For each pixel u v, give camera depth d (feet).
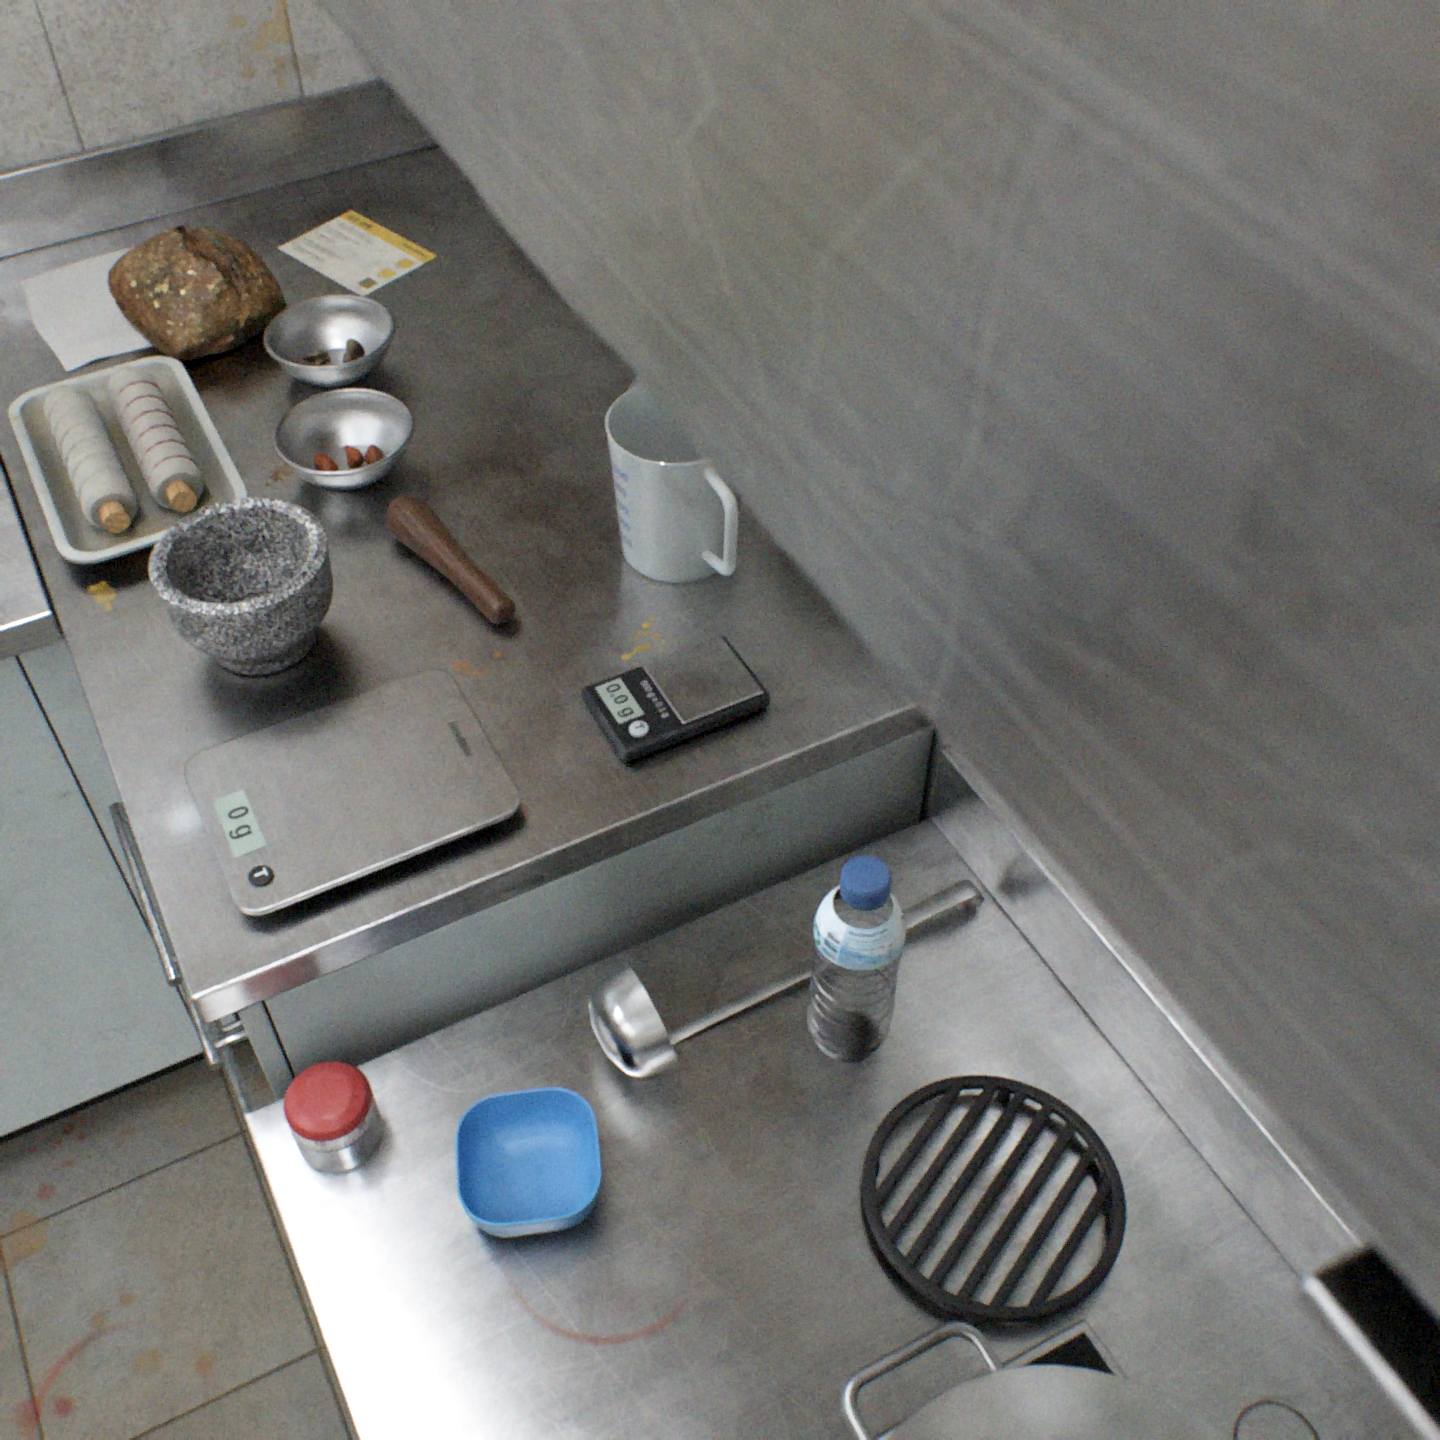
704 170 0.483
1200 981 0.392
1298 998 0.357
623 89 0.517
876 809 4.269
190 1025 6.000
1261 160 0.277
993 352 0.375
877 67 0.376
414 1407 3.266
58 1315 5.801
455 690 4.000
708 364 0.535
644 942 4.041
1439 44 0.236
